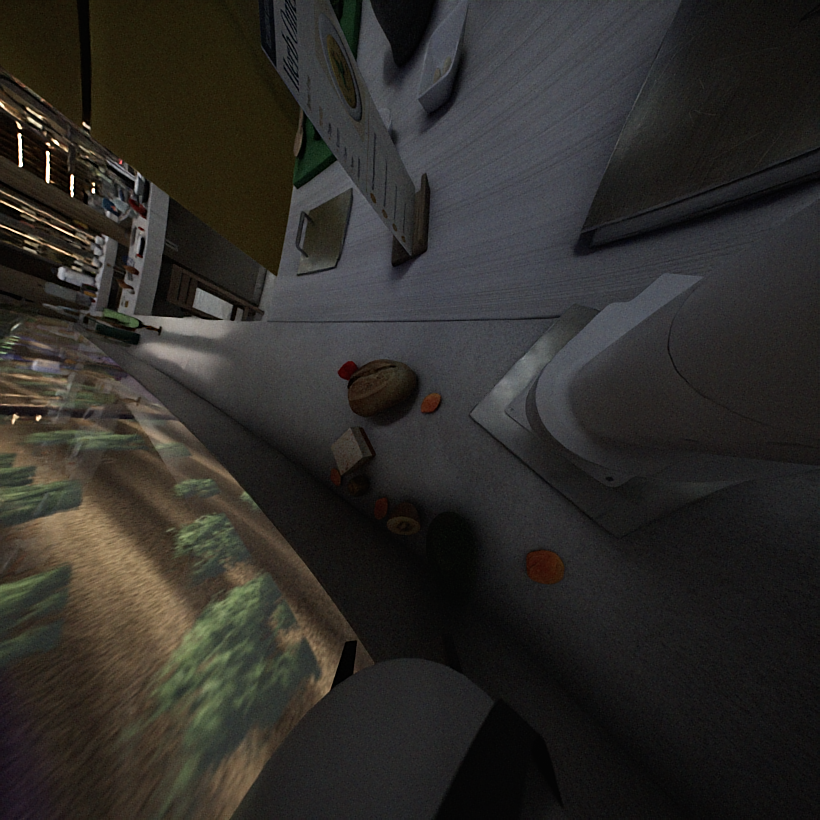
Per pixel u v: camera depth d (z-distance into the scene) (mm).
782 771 159
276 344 611
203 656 157
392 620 197
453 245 324
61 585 189
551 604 206
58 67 759
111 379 860
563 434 151
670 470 125
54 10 682
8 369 716
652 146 200
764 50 184
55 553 211
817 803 155
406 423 324
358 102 274
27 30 722
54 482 290
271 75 702
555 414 155
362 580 226
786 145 169
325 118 236
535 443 219
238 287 2815
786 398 51
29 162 5479
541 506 217
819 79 171
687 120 194
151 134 823
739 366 53
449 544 195
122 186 2344
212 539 238
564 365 156
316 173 586
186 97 729
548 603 207
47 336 1711
